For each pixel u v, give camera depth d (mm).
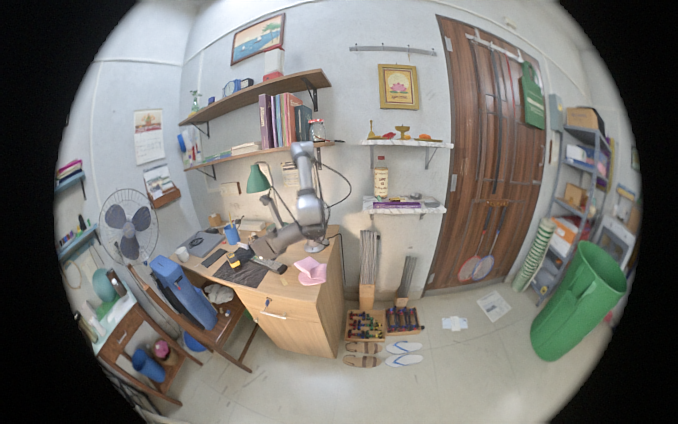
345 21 539
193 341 635
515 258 989
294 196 971
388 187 894
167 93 589
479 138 714
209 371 490
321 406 469
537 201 773
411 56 600
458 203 881
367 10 490
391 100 709
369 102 734
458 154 775
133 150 437
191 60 594
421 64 611
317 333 609
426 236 985
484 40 436
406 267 968
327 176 905
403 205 730
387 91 693
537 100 465
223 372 533
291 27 561
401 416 372
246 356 714
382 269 1117
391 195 909
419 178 855
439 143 595
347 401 507
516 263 1009
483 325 801
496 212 861
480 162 768
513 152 697
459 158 782
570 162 450
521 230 885
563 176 625
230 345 759
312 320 561
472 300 1057
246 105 765
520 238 912
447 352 711
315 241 702
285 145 659
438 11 416
